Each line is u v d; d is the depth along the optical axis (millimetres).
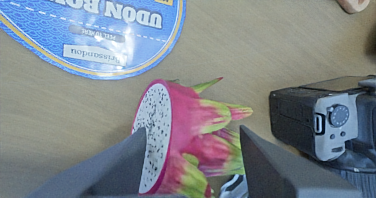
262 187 108
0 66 171
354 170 218
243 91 235
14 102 176
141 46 194
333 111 179
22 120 180
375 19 269
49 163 190
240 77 231
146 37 194
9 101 176
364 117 188
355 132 192
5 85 173
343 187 77
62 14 174
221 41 218
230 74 227
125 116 202
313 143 193
